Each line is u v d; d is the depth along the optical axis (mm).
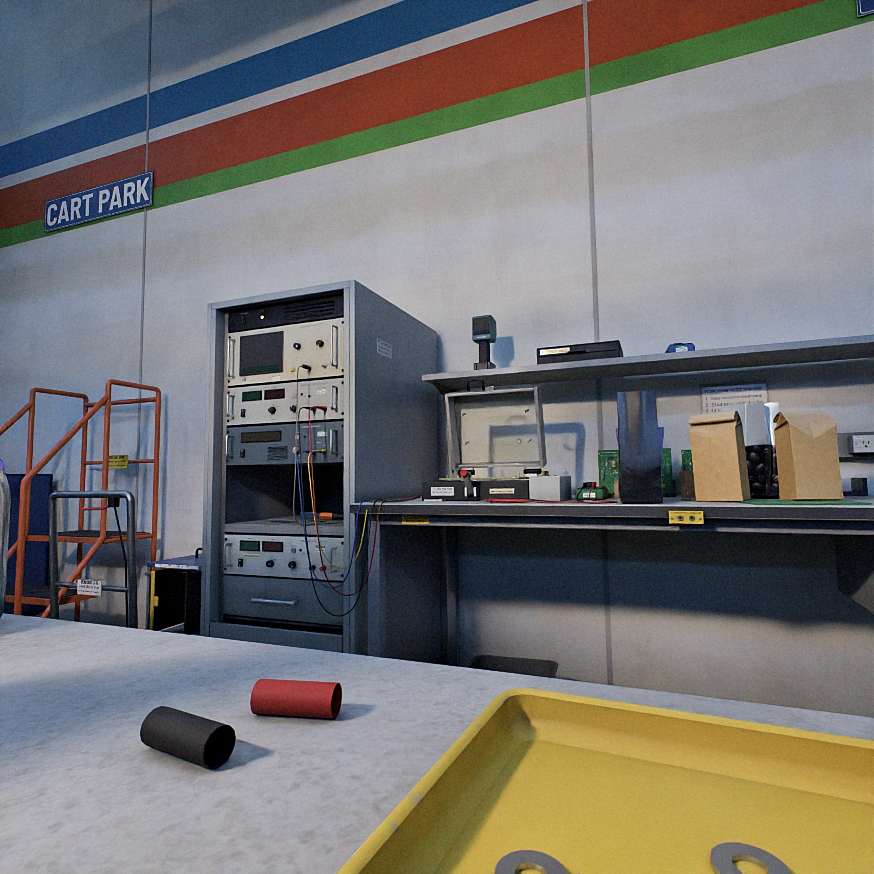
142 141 3199
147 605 2370
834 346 1625
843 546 1601
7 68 3731
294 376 1857
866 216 1866
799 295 1921
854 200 1882
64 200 3399
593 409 2150
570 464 2167
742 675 1902
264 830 112
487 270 2355
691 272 2055
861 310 1851
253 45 2937
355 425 1715
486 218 2374
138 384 2767
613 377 2131
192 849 107
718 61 2073
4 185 3653
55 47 3557
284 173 2797
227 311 1986
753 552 1916
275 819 116
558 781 121
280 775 133
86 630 267
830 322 1881
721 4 2084
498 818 109
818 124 1938
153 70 3207
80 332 3278
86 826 115
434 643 2215
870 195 1866
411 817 96
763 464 1565
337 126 2696
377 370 1866
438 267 2441
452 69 2485
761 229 1979
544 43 2332
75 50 3481
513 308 2300
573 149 2255
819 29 1958
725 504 1303
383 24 2640
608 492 1870
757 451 1589
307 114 2769
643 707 135
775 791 117
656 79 2153
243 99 2936
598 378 2099
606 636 2070
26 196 3557
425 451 2215
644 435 1397
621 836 103
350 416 1719
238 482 2049
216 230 2940
